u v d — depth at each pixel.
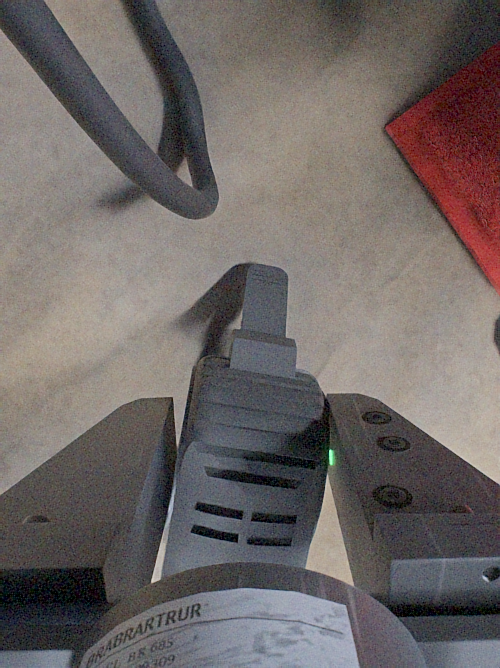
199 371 0.168
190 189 0.139
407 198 0.212
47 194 0.202
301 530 0.156
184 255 0.208
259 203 0.208
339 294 0.214
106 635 0.076
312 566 0.224
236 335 0.176
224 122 0.204
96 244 0.205
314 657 0.065
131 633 0.072
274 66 0.204
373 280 0.214
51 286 0.205
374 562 0.106
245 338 0.175
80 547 0.097
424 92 0.209
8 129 0.198
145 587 0.080
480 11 0.208
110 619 0.079
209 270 0.209
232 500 0.150
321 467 0.155
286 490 0.152
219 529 0.151
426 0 0.206
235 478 0.151
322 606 0.073
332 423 0.161
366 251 0.213
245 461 0.151
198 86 0.202
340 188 0.210
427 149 0.207
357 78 0.206
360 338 0.216
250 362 0.171
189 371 0.212
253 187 0.207
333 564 0.225
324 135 0.207
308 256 0.211
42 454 0.211
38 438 0.210
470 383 0.222
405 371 0.219
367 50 0.206
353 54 0.205
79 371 0.209
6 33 0.083
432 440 0.144
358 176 0.210
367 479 0.127
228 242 0.209
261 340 0.176
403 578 0.093
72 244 0.204
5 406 0.208
